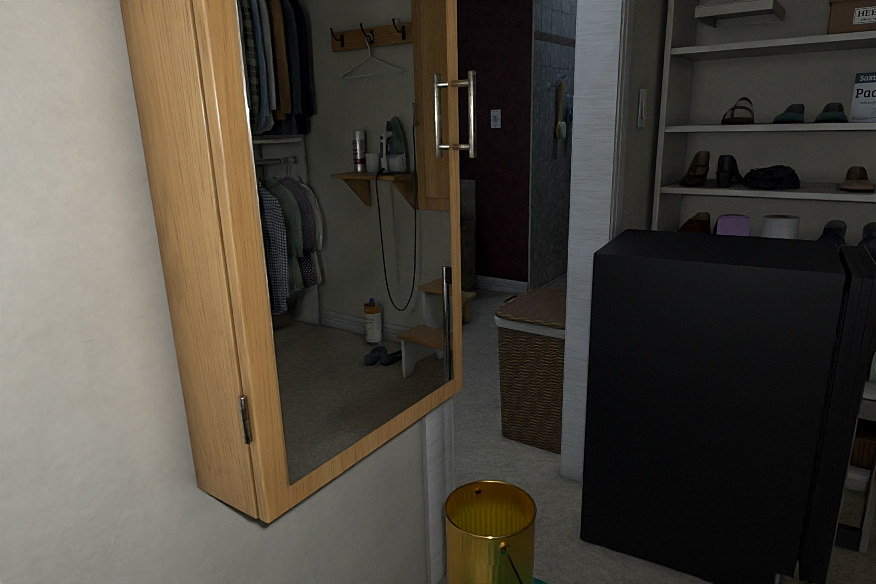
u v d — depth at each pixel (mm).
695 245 1552
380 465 965
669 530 1587
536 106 3846
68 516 563
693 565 1579
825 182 2024
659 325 1461
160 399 625
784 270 1295
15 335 505
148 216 587
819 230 2068
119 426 592
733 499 1480
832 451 1340
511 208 4061
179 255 581
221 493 648
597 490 1665
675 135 2081
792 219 1911
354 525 930
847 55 1908
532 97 3783
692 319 1418
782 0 1970
